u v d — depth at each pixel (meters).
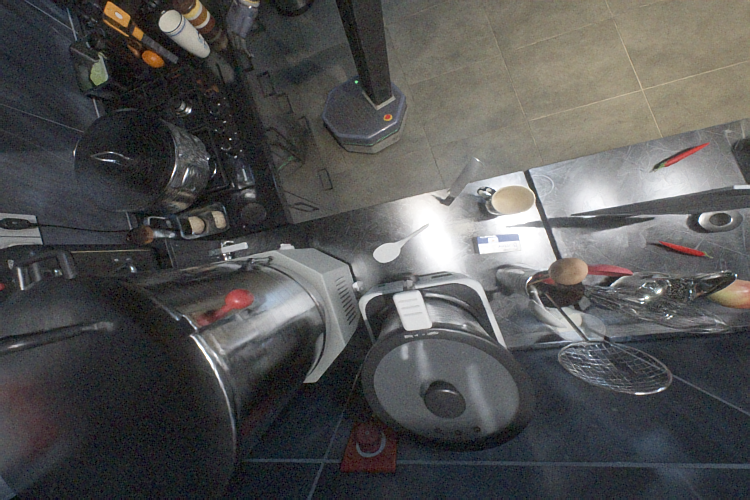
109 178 0.631
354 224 0.665
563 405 0.356
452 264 0.610
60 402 0.215
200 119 0.748
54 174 0.669
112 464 0.206
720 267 0.494
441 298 0.430
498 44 1.350
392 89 1.242
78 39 0.778
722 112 1.145
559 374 0.426
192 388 0.194
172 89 0.769
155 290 0.230
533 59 1.314
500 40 1.348
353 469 0.311
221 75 0.737
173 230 0.738
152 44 0.705
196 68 0.747
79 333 0.213
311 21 1.593
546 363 0.466
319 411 0.451
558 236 0.557
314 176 1.214
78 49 0.798
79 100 0.789
